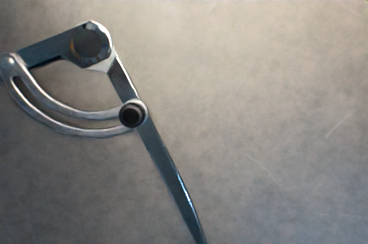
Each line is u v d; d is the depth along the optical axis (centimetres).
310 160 16.6
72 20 15.7
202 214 17.4
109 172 17.1
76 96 16.4
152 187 17.2
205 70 16.0
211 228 17.5
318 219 17.2
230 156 16.7
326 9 15.3
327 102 16.1
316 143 16.4
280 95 16.1
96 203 17.5
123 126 16.0
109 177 17.2
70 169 17.2
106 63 15.8
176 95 16.2
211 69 15.9
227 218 17.4
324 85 15.9
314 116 16.2
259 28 15.5
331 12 15.3
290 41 15.6
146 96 16.3
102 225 17.7
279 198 17.1
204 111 16.3
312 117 16.2
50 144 16.9
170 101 16.3
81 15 15.7
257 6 15.3
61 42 15.5
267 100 16.1
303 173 16.8
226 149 16.7
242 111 16.3
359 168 16.6
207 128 16.5
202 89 16.1
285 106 16.2
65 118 16.7
